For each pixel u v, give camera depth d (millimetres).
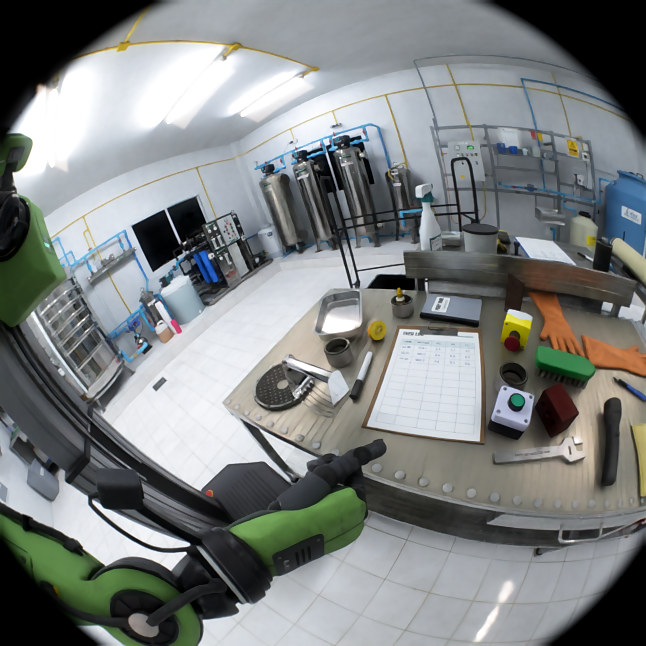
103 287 2364
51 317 1252
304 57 1160
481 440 318
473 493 256
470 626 260
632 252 267
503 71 831
